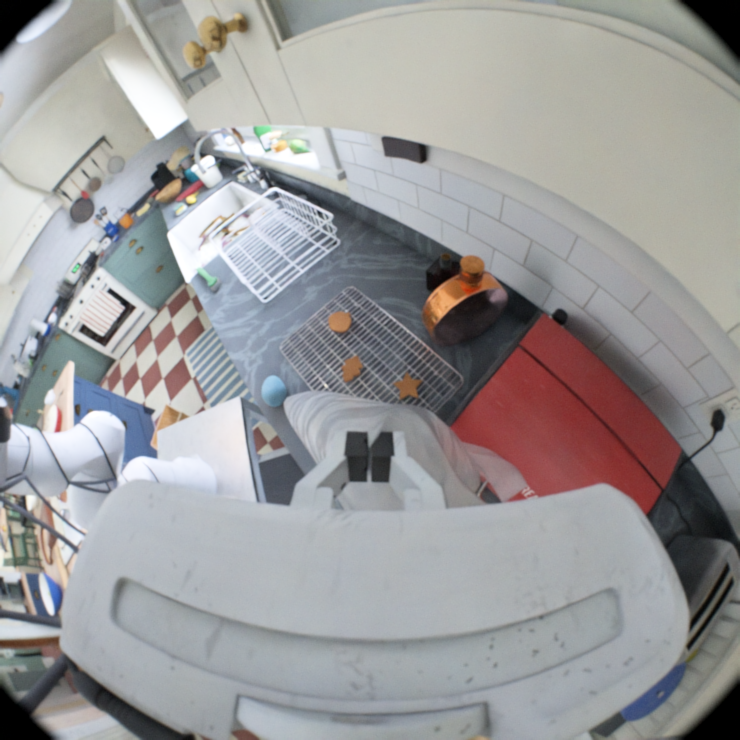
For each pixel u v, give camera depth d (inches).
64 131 29.93
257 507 2.90
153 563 1.97
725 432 7.91
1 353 49.52
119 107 40.57
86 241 66.04
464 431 17.05
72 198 50.50
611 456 11.49
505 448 15.10
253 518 2.73
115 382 87.79
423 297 26.48
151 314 91.52
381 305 27.12
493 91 2.37
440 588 2.06
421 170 19.32
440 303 18.57
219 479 25.61
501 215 16.93
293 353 27.12
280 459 47.32
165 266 85.89
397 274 28.31
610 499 2.56
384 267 29.08
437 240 25.46
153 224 71.56
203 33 2.60
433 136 3.93
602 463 11.65
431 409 21.41
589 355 13.82
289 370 26.44
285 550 2.42
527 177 3.25
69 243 60.00
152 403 77.00
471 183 16.69
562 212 3.71
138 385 82.47
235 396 69.63
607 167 2.05
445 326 19.80
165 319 92.67
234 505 2.88
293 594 2.01
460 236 22.45
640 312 11.92
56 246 55.57
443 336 21.12
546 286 18.31
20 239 33.79
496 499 18.19
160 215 71.16
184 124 58.64
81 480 11.83
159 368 82.44
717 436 8.73
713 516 9.41
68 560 21.87
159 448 28.89
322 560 2.36
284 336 28.23
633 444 11.09
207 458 26.87
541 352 14.67
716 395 8.22
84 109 30.21
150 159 65.60
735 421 6.88
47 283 59.72
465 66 2.25
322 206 36.83
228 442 27.09
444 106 3.18
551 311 19.65
